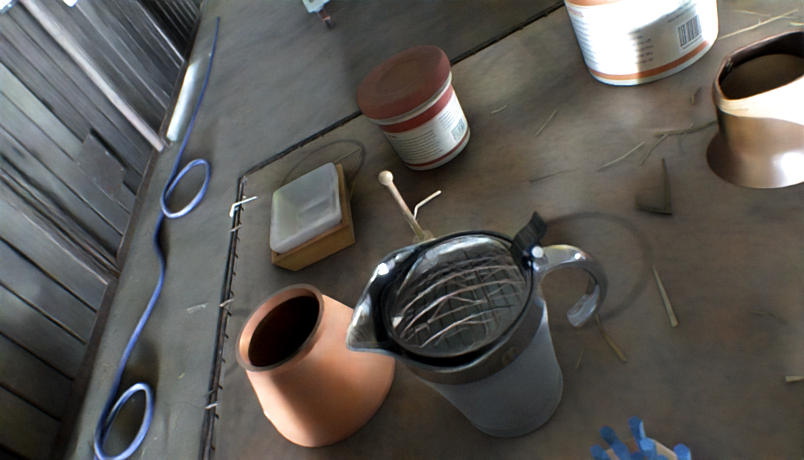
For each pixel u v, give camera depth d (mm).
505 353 340
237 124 3295
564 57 723
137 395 2026
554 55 736
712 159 499
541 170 601
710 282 431
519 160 629
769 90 418
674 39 580
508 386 366
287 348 565
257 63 3859
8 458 1803
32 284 2198
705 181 495
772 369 371
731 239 447
